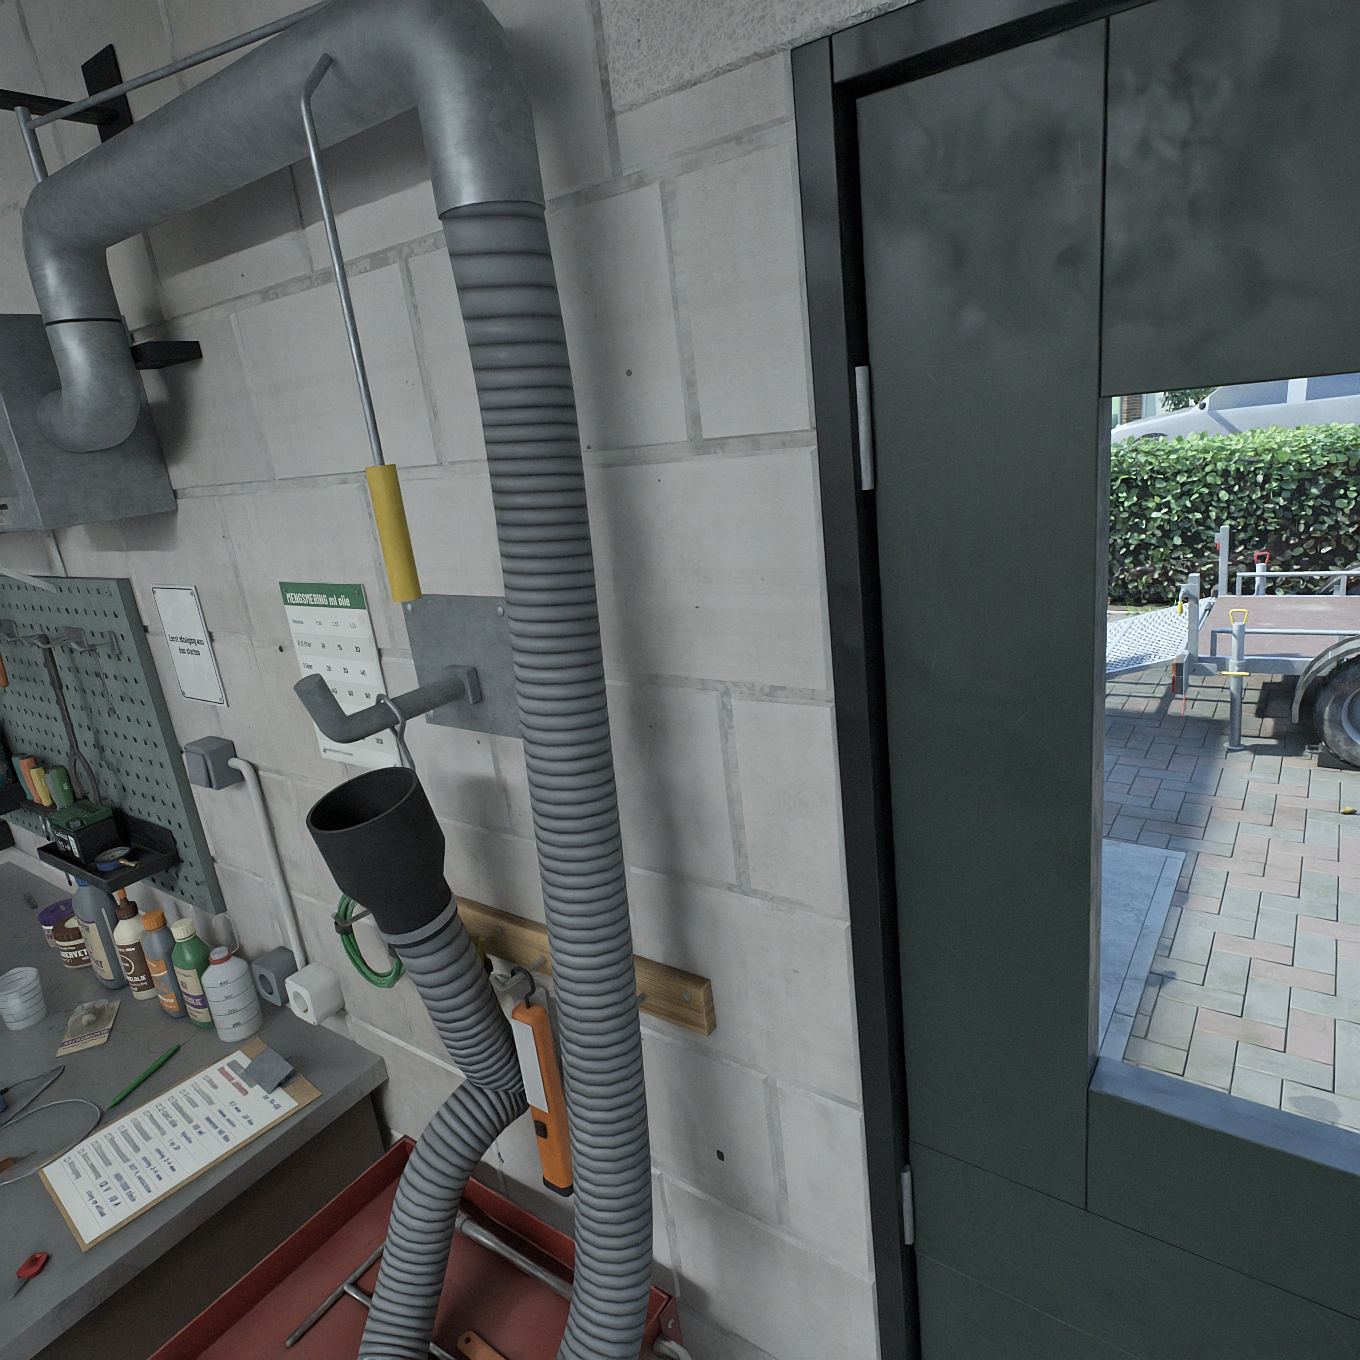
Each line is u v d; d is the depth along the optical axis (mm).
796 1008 864
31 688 1787
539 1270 1119
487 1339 1069
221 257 1038
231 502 1185
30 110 1015
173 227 1075
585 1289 837
